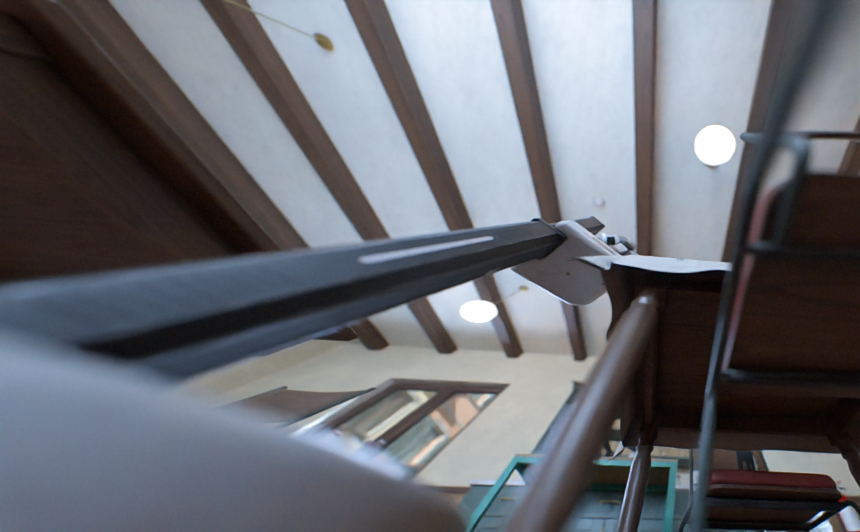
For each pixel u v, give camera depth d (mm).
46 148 388
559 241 678
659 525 1615
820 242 258
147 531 76
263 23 1813
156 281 185
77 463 73
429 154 2168
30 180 479
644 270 604
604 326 3514
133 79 1876
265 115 2119
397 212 2590
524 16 1805
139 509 76
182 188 490
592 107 2108
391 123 2158
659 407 933
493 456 2333
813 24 60
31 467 68
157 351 174
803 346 346
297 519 98
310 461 105
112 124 430
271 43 1862
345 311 283
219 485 87
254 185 2398
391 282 306
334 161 2253
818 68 75
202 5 1670
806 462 2557
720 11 1799
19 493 66
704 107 2115
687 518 735
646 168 2246
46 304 152
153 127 439
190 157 473
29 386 74
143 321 170
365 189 2460
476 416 2799
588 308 3329
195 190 492
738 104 2105
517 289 3146
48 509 68
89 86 402
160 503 79
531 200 2533
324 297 251
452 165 2347
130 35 1818
